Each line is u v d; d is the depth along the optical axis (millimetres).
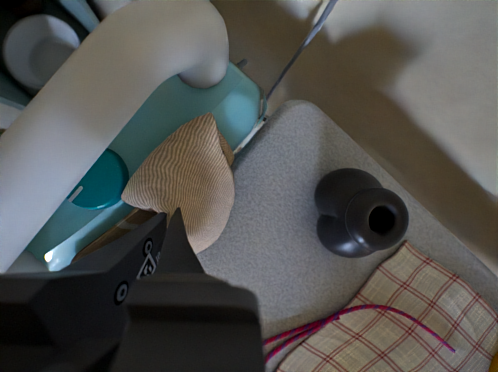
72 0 676
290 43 282
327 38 239
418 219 227
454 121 217
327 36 237
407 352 226
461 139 227
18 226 83
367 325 221
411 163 308
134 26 77
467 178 262
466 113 203
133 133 143
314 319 217
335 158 217
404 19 177
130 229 160
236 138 178
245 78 152
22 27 831
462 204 304
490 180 242
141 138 144
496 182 239
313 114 214
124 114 88
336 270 219
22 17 883
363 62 233
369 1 183
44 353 51
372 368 223
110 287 72
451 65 180
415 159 296
